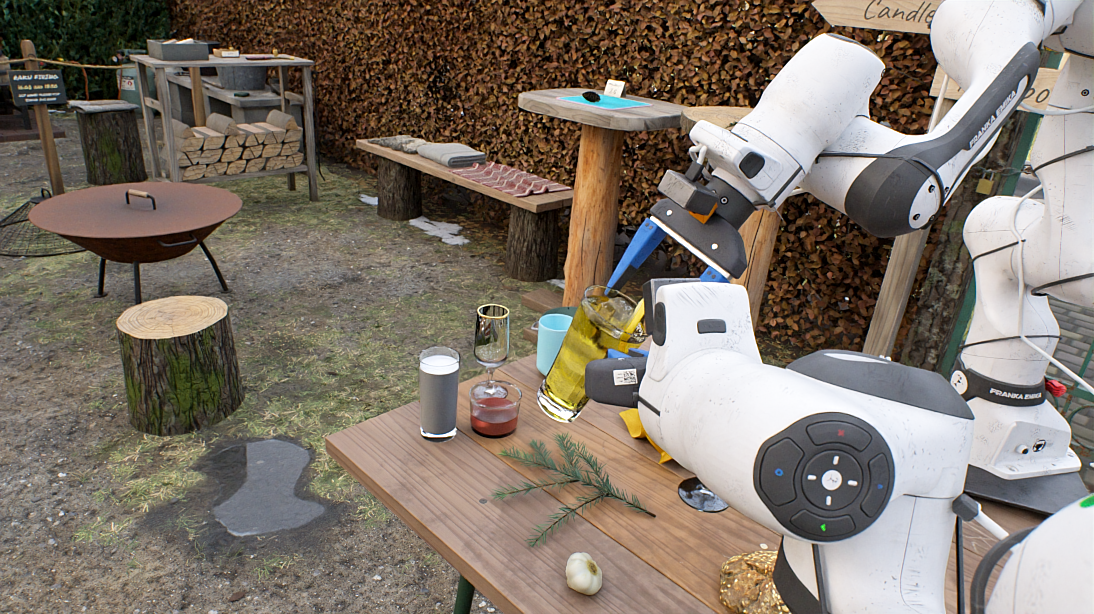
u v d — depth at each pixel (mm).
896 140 706
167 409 2258
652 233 773
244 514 1991
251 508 2015
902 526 413
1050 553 242
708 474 412
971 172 2446
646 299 567
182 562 1817
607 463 1072
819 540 369
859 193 710
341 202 4724
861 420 364
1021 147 2348
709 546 926
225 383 2381
